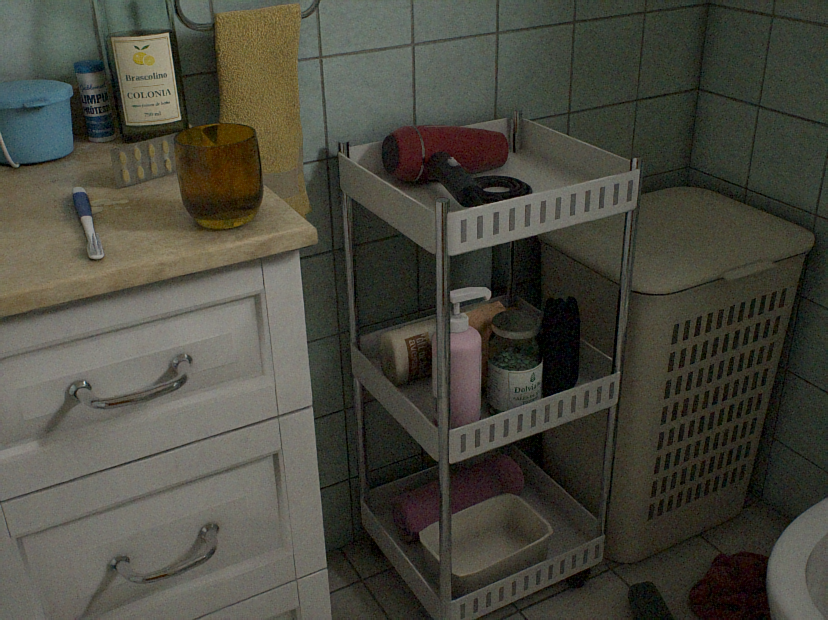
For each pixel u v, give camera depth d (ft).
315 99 4.313
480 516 5.189
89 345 2.746
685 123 5.546
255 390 3.073
